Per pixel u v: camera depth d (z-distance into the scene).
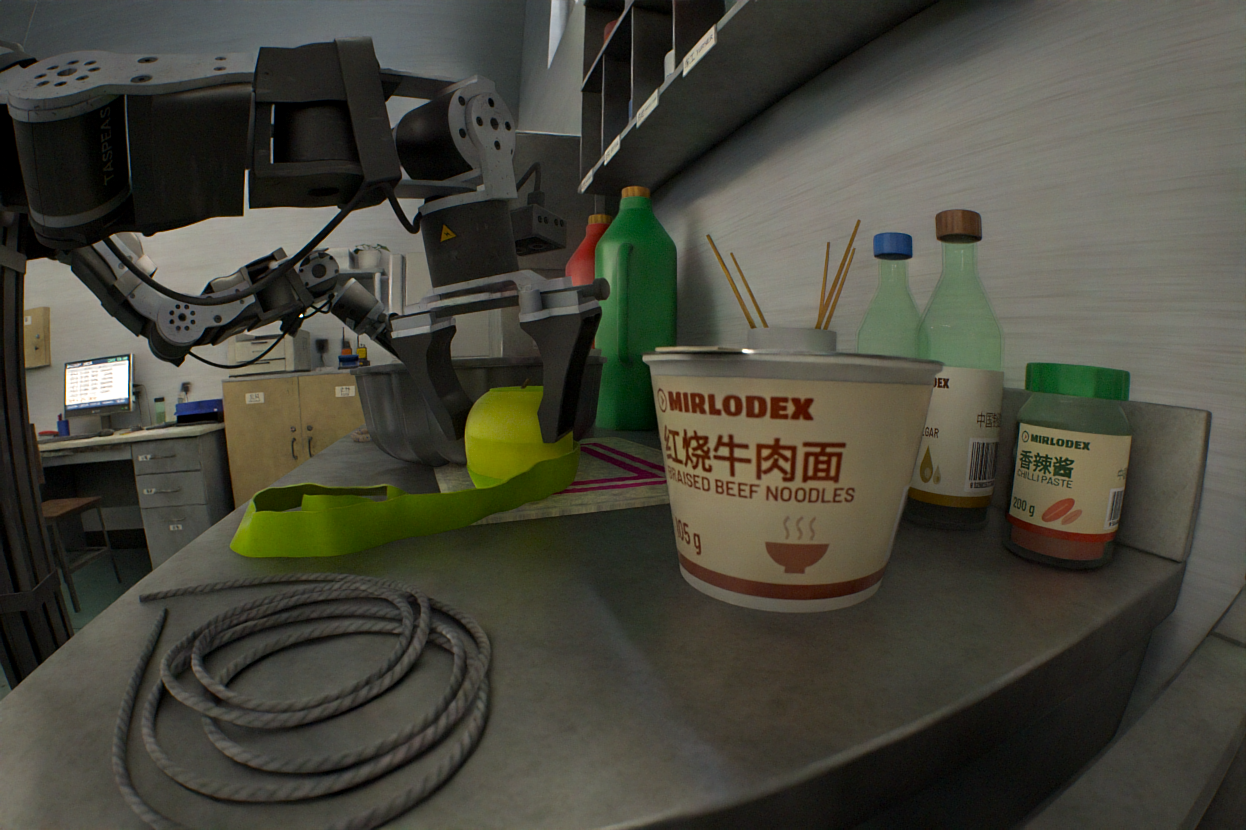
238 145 0.180
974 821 0.182
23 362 0.271
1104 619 0.170
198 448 2.025
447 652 0.169
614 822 0.100
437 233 0.278
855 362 0.164
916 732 0.127
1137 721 0.107
